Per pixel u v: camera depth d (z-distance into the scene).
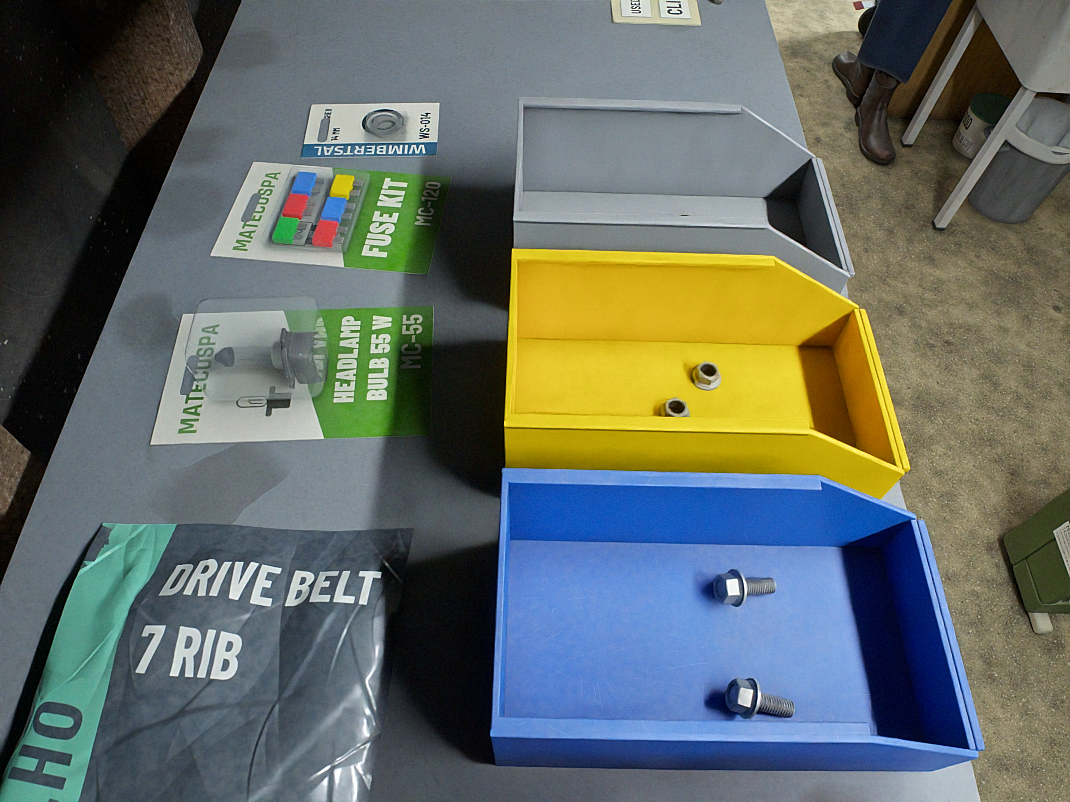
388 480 0.396
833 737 0.261
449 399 0.424
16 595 0.359
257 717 0.313
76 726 0.309
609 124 0.464
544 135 0.472
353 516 0.384
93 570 0.356
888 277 2.301
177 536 0.372
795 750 0.275
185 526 0.376
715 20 0.635
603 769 0.323
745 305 0.413
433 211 0.502
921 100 2.658
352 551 0.368
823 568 0.369
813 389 0.426
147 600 0.339
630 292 0.406
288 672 0.325
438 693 0.339
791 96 0.579
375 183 0.516
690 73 0.593
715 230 0.398
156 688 0.316
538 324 0.431
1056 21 1.830
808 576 0.367
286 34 0.614
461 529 0.382
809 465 0.352
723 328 0.431
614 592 0.361
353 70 0.588
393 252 0.481
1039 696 1.636
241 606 0.340
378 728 0.316
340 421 0.413
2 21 0.521
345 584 0.349
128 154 0.700
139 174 0.722
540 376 0.428
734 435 0.330
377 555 0.365
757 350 0.441
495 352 0.442
